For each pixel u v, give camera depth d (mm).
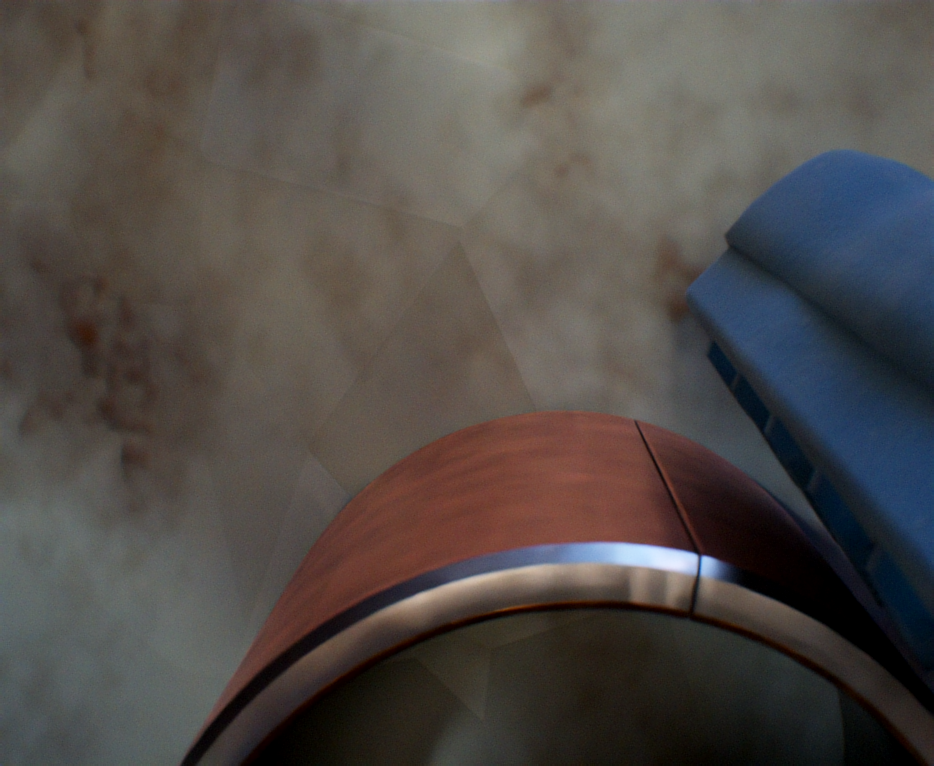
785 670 90
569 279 89
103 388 90
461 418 89
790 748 90
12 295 90
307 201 89
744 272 68
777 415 56
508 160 88
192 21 88
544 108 88
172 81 88
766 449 89
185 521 91
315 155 88
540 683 91
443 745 91
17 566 91
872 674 54
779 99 87
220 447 90
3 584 91
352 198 89
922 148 87
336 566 66
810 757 90
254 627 91
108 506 91
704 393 89
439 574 55
